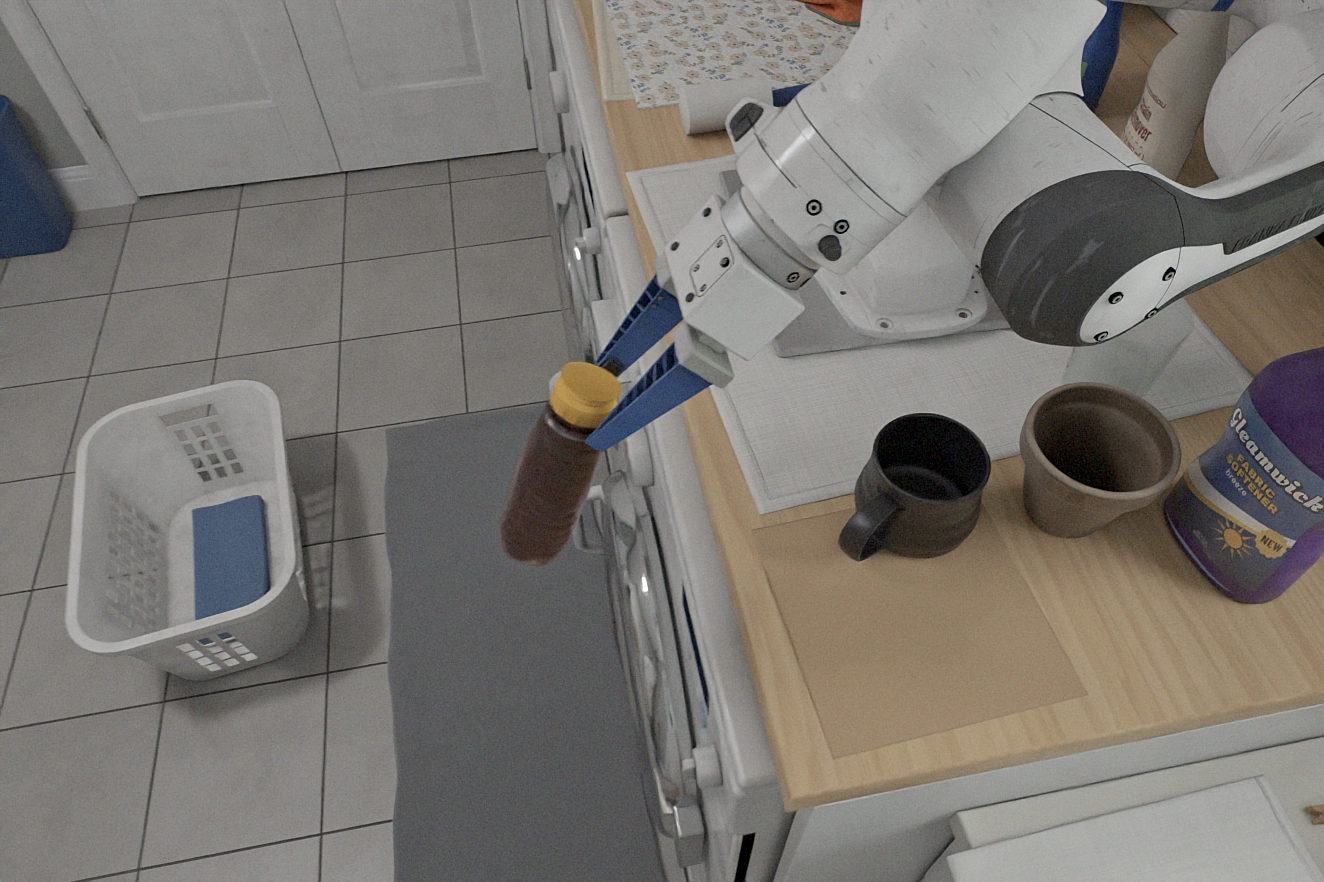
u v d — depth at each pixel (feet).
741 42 4.089
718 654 2.453
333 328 7.864
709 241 1.704
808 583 2.420
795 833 2.452
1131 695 2.224
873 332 2.904
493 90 8.796
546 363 7.579
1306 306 3.036
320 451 7.045
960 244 1.691
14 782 5.525
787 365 2.902
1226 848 2.370
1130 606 2.370
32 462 7.017
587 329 4.669
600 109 4.046
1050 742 2.156
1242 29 3.744
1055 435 2.497
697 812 3.444
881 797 2.215
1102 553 2.468
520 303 8.022
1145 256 1.435
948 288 2.873
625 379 3.457
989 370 2.878
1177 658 2.281
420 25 8.201
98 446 6.066
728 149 3.617
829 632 2.336
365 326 7.874
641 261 3.359
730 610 2.532
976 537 2.503
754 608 2.381
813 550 2.484
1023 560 2.458
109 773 5.551
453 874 5.157
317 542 6.541
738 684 2.400
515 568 6.362
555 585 6.278
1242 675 2.251
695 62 3.992
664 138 3.669
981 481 2.321
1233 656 2.282
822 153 1.499
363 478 6.882
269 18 7.904
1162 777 2.498
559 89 4.508
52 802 5.450
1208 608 2.364
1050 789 2.471
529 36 8.404
